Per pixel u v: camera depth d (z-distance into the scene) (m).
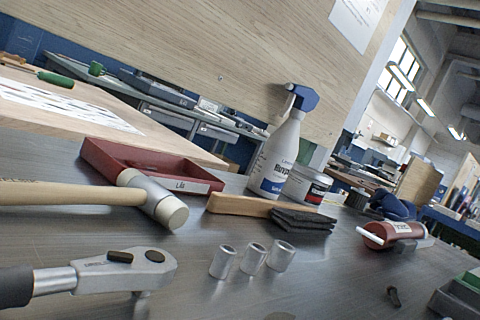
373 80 1.294
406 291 0.578
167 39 0.552
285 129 0.776
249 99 0.734
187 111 3.311
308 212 0.701
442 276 0.797
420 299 0.570
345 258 0.610
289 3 0.706
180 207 0.404
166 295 0.292
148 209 0.414
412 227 0.918
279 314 0.314
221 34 0.620
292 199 0.906
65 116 0.726
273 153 0.770
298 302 0.380
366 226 0.772
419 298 0.572
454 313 0.526
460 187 3.195
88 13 0.460
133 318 0.250
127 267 0.248
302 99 0.770
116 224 0.373
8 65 0.928
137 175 0.442
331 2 0.797
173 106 3.180
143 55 0.535
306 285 0.431
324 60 0.865
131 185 0.432
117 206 0.417
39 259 0.267
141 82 3.110
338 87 0.958
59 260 0.276
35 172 0.410
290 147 0.770
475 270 0.942
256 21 0.665
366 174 7.130
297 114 0.776
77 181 0.437
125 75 3.251
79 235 0.322
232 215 0.571
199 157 0.917
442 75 10.066
